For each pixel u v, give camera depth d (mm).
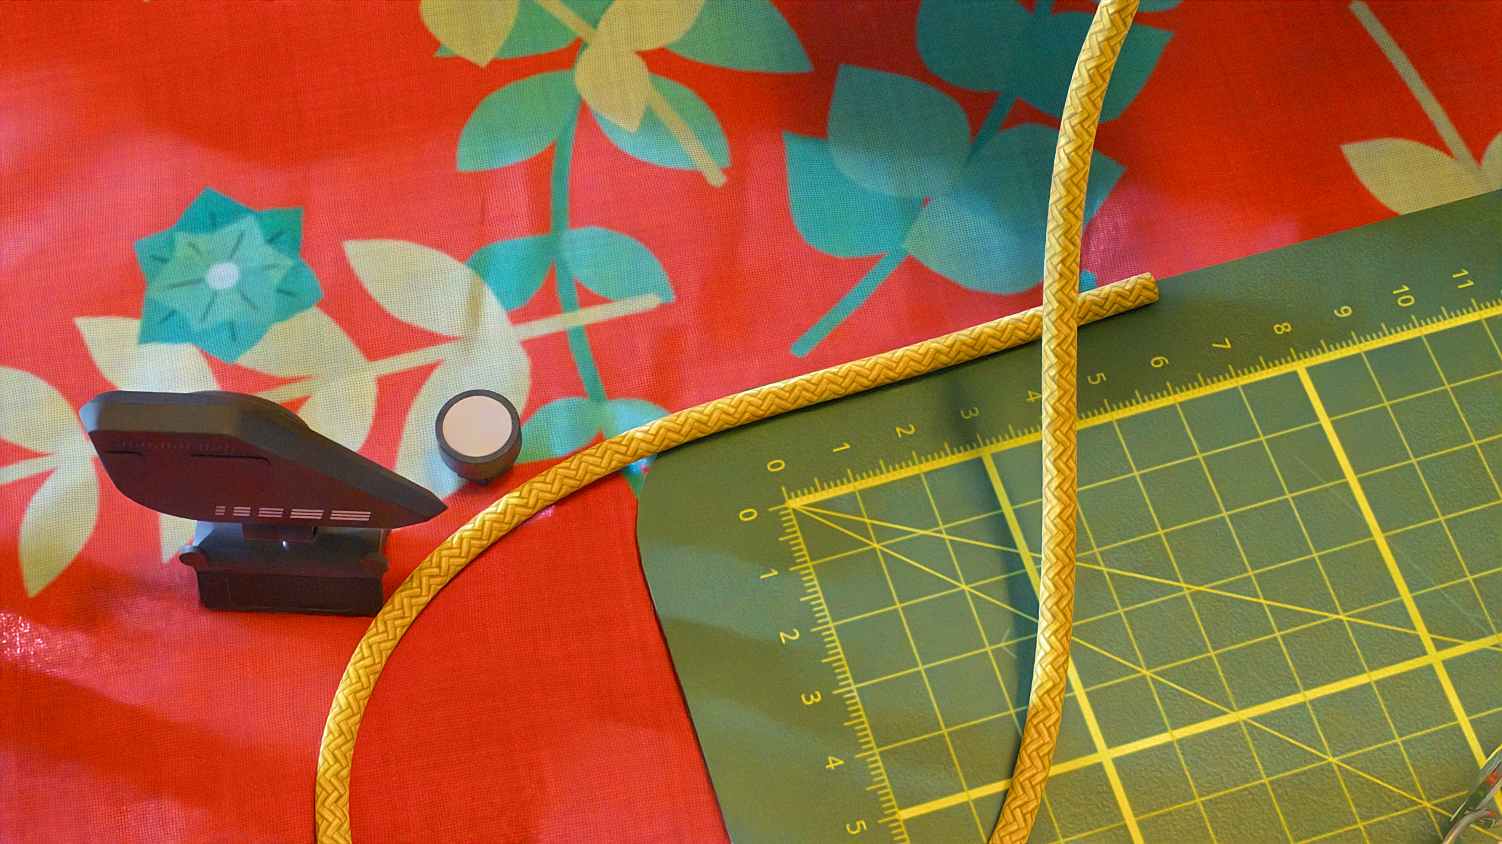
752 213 410
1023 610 376
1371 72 422
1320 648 373
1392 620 375
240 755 368
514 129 418
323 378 396
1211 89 421
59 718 371
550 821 363
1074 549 362
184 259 406
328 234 408
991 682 370
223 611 378
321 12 429
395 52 425
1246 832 360
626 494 387
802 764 365
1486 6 429
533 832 363
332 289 404
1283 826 360
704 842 362
